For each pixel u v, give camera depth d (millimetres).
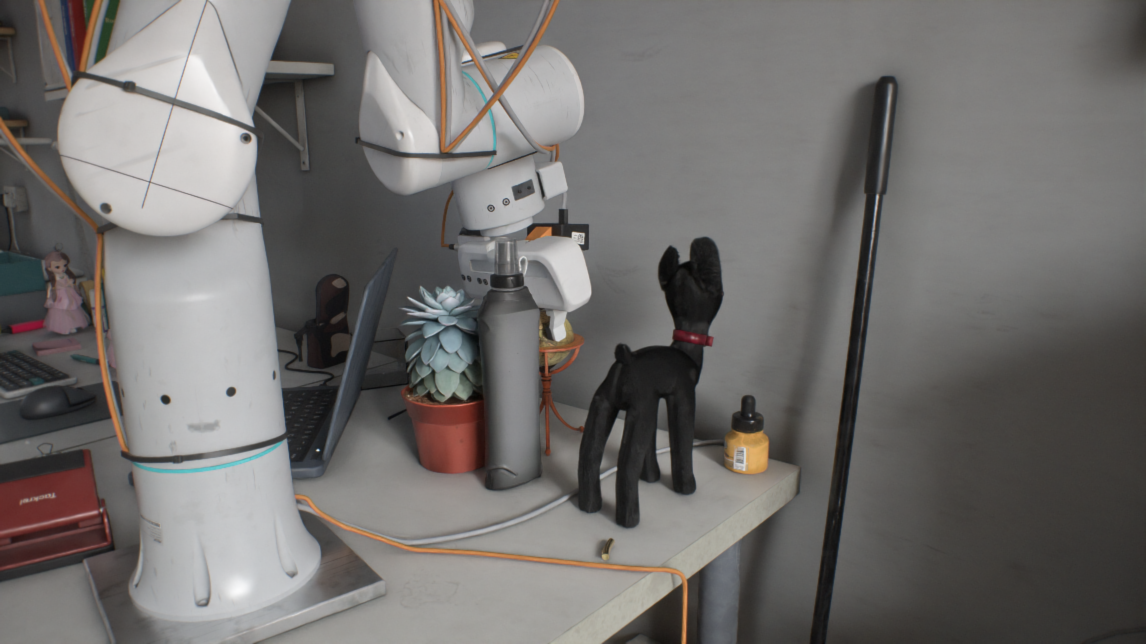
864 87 827
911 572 892
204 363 596
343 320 1406
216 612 621
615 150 1054
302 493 884
